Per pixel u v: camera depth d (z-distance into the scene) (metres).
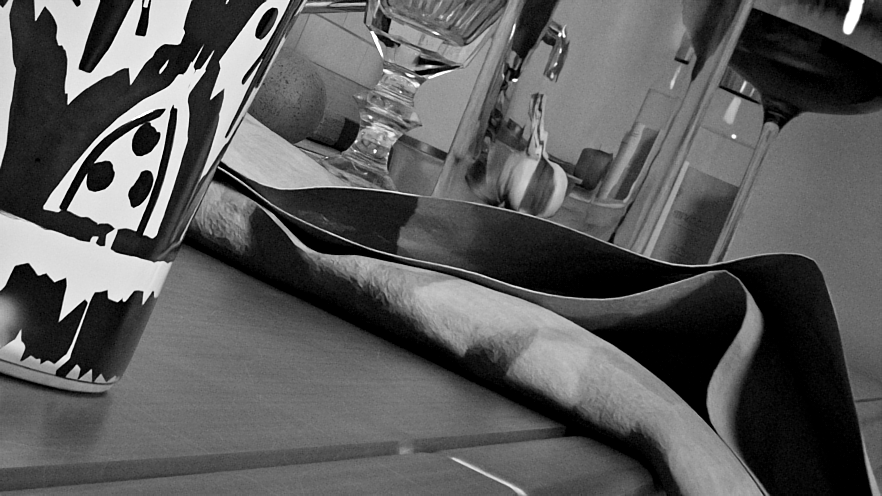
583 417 0.424
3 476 0.189
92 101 0.227
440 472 0.296
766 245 2.190
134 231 0.235
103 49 0.226
